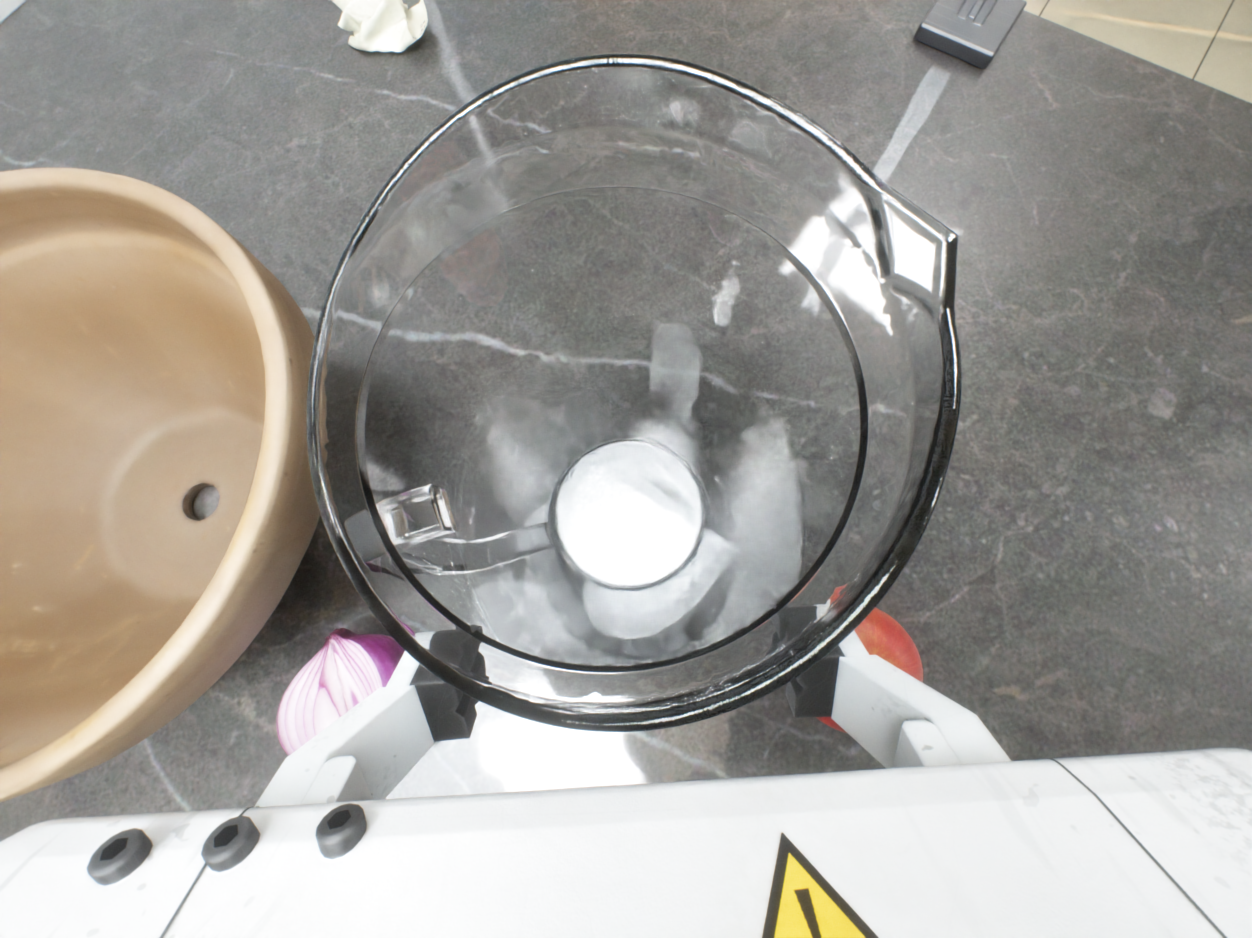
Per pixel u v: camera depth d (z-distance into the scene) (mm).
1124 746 284
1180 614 297
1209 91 374
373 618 315
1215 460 316
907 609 304
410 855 68
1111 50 385
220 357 315
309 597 319
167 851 71
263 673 310
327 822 70
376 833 71
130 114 408
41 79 420
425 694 109
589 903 61
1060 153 367
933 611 303
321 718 257
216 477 330
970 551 310
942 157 370
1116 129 370
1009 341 338
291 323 230
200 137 401
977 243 354
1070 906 57
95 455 324
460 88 401
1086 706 289
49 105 414
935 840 64
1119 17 1470
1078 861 61
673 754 292
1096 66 382
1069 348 335
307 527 225
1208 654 292
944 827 66
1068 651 295
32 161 402
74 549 311
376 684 252
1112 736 285
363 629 314
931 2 401
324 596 319
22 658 265
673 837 67
